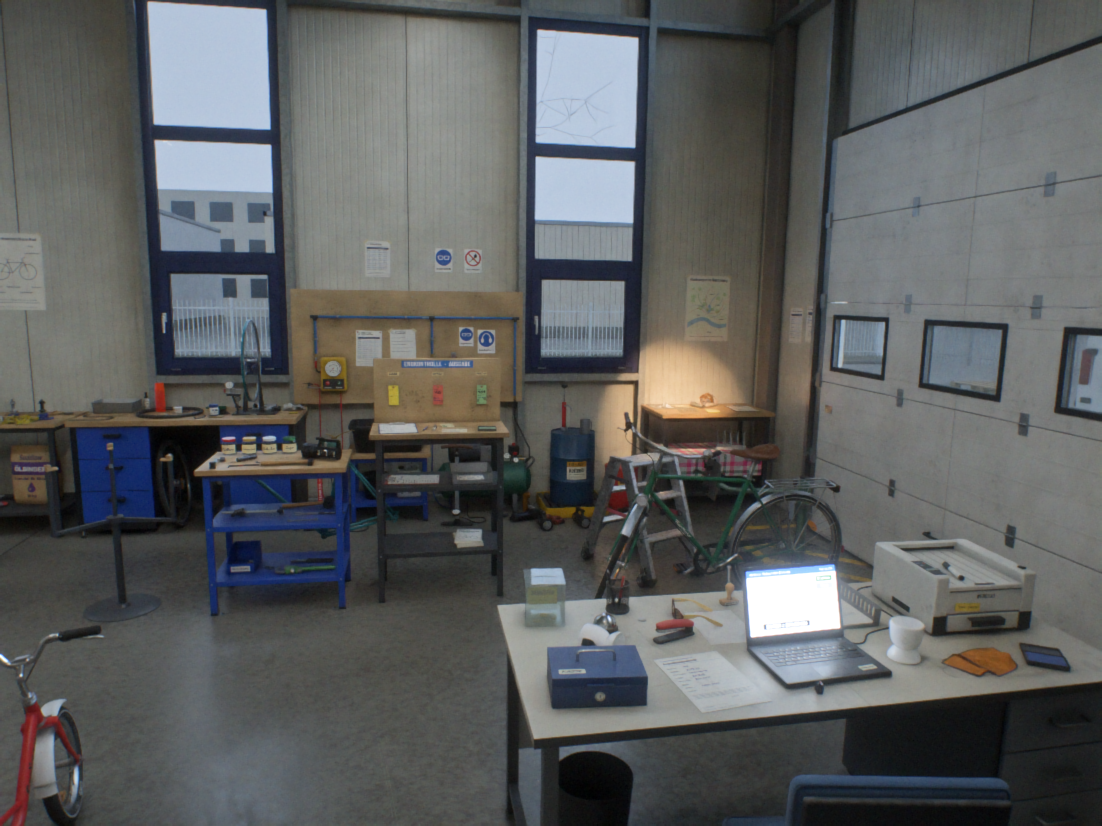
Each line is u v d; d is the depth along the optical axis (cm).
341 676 357.4
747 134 669.5
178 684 346.7
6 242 576.0
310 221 614.5
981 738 217.4
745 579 228.0
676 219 670.0
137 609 425.1
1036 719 211.2
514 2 616.3
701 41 649.1
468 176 631.7
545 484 686.9
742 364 703.5
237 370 611.7
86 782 275.2
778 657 218.7
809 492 474.3
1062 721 213.1
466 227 638.0
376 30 600.6
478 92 622.4
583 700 193.2
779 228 640.3
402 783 279.4
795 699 198.8
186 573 484.2
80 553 516.8
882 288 498.3
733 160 671.0
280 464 420.3
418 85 613.0
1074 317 351.9
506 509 642.7
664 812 265.6
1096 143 338.0
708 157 666.4
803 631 230.2
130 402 570.7
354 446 619.5
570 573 496.2
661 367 689.4
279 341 612.5
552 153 630.0
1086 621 347.3
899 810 140.7
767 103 668.4
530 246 639.0
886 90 502.6
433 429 439.4
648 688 203.7
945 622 236.6
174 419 547.7
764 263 661.8
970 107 415.6
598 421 686.6
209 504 411.4
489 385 472.6
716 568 433.4
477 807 266.9
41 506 557.9
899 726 255.1
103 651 376.7
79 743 270.7
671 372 691.9
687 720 188.3
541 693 200.3
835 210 552.2
